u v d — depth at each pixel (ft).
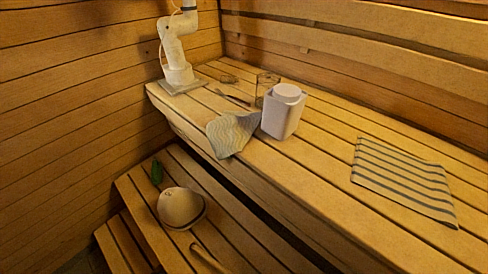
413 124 1.915
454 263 0.862
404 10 1.343
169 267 1.943
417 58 1.472
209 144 1.881
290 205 1.353
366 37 1.780
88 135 2.277
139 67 2.386
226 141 1.630
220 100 2.215
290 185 1.308
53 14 1.408
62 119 1.924
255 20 2.479
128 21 1.991
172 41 1.996
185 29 2.018
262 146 1.615
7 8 1.172
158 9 2.158
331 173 1.395
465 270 0.831
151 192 2.701
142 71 2.450
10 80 1.397
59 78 1.710
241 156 1.532
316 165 1.456
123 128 2.665
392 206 1.168
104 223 3.261
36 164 1.885
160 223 2.424
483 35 1.082
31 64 1.458
